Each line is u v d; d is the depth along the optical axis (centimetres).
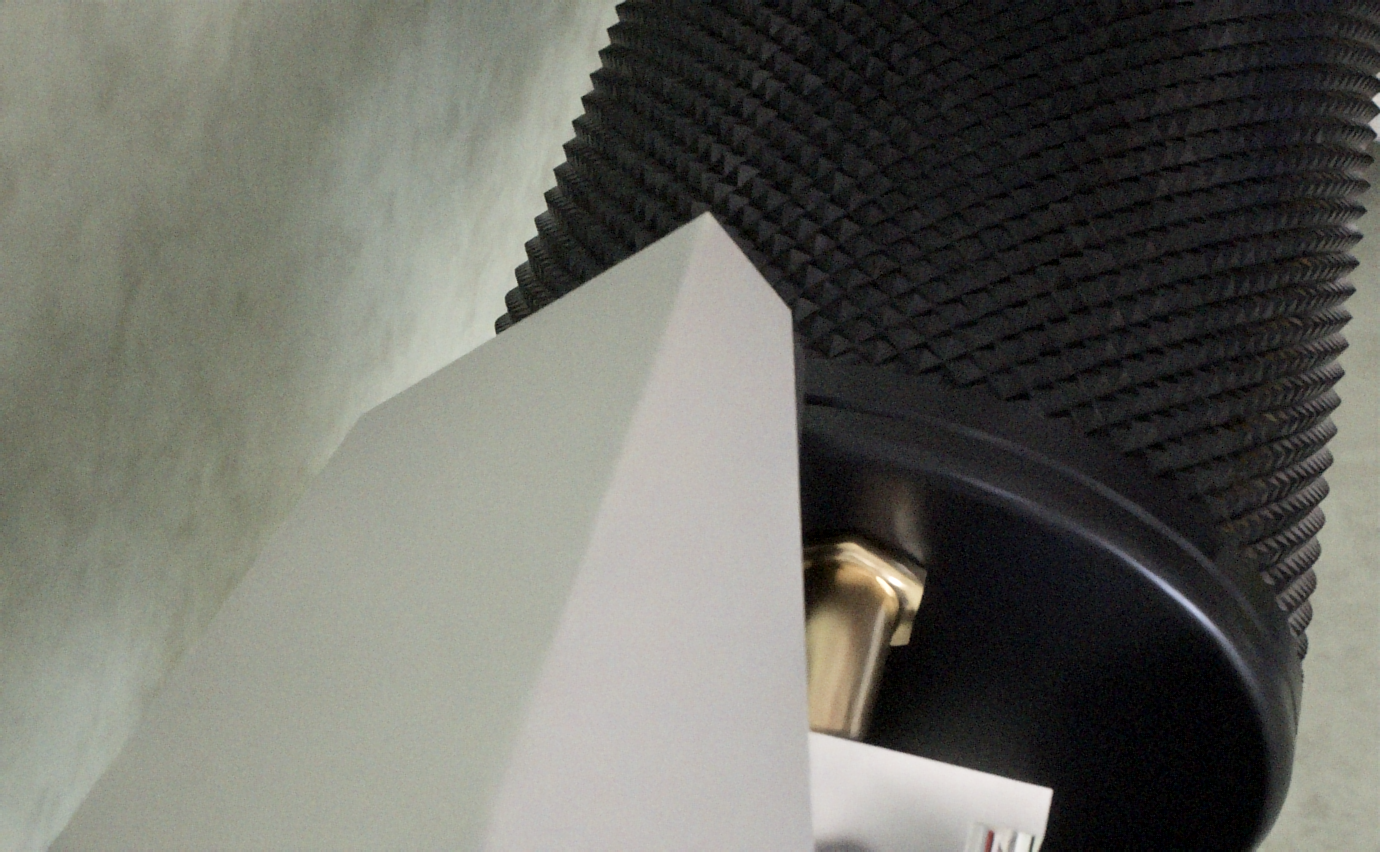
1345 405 34.4
